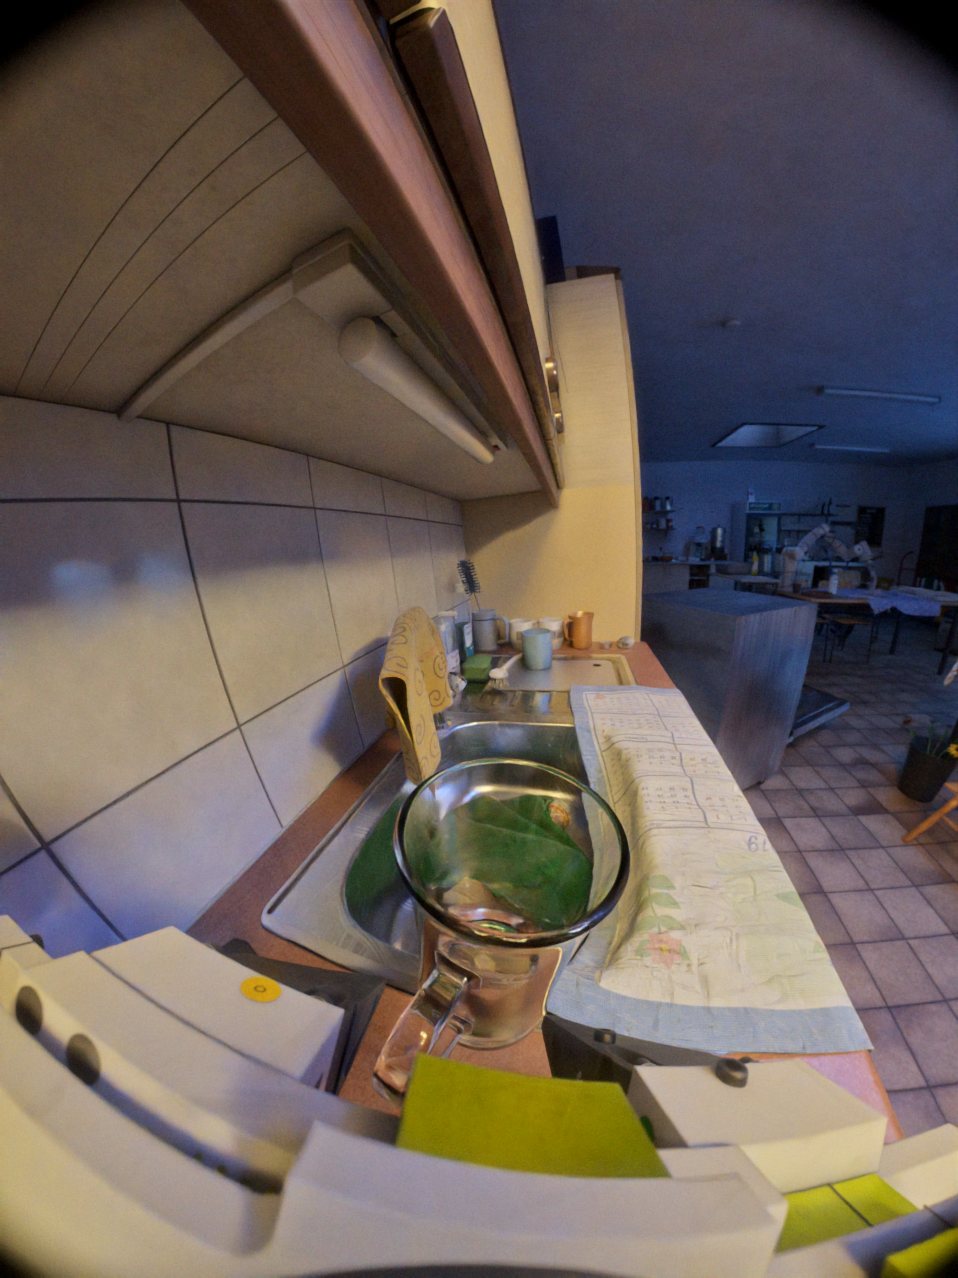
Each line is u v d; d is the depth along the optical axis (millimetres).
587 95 414
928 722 1473
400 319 156
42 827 149
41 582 157
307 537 429
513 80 387
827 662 2654
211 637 301
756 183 577
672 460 4782
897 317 958
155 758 240
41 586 157
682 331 1550
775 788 1361
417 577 758
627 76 353
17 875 128
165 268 94
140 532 224
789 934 185
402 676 288
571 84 390
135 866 209
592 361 781
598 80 373
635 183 677
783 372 1813
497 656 1001
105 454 186
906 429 2249
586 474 901
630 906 278
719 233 823
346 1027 51
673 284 1169
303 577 426
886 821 983
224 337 149
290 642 408
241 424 280
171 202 66
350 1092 137
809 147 405
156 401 195
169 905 229
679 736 484
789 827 1130
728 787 362
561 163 630
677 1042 144
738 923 210
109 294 93
